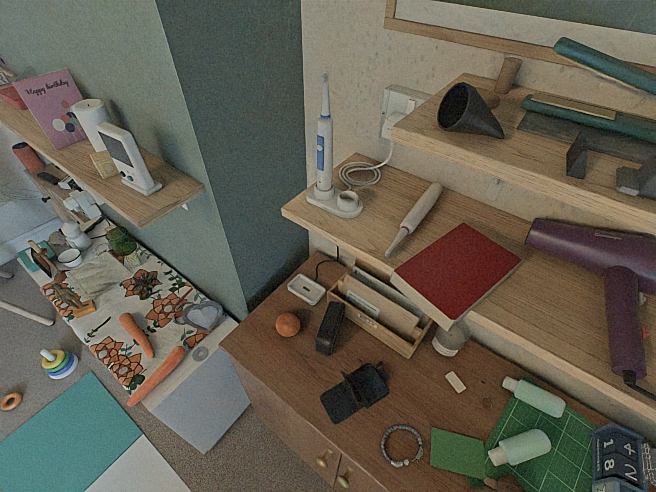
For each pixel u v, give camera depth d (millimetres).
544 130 378
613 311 426
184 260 1102
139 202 613
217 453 1354
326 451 789
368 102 659
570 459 676
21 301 1845
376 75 615
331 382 781
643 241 453
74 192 1237
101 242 1330
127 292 1162
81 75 720
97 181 656
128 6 469
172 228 972
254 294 978
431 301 440
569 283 498
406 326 809
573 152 327
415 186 664
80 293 1151
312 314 909
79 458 1327
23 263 1246
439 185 623
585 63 355
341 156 790
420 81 572
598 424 727
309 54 678
